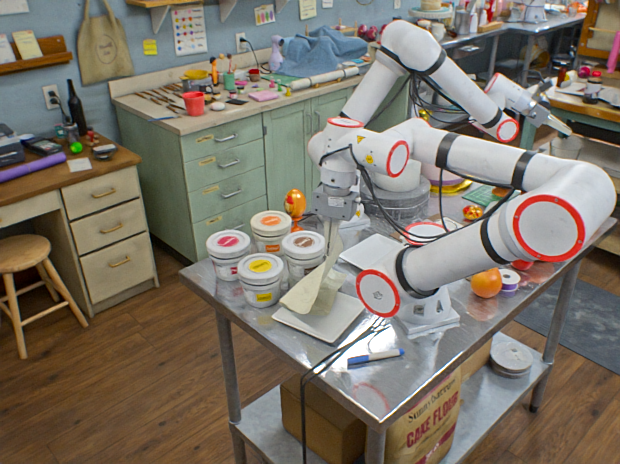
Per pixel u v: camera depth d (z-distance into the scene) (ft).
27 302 9.632
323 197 4.169
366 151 3.807
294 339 4.424
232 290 4.974
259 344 8.738
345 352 4.298
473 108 5.783
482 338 4.471
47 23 8.815
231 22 11.160
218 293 4.936
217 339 8.835
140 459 6.939
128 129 9.999
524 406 7.669
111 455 6.986
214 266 5.069
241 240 5.061
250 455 6.995
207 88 9.965
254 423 6.270
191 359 8.452
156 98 9.937
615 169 10.039
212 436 7.242
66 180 7.995
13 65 8.464
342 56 12.175
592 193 2.973
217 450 7.058
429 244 3.743
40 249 8.328
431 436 5.331
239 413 6.223
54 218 8.609
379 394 3.935
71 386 7.975
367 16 13.780
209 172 9.412
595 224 2.944
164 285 10.062
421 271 3.718
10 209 7.627
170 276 10.301
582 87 10.166
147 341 8.792
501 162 3.573
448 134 3.841
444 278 3.640
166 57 10.464
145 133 9.566
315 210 4.222
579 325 9.099
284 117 10.133
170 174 9.457
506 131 5.991
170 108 9.386
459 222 6.011
